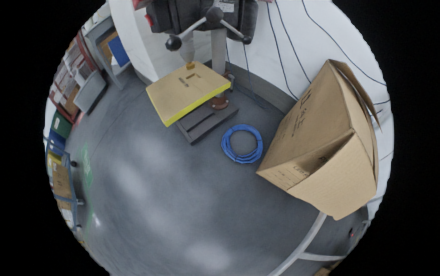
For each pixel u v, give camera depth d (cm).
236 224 33.7
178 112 25.1
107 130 50.6
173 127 50.4
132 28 16.2
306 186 12.2
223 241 30.4
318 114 15.5
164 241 28.7
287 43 25.6
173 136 48.6
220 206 37.0
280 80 42.0
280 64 35.6
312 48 19.5
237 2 11.2
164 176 41.3
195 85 28.6
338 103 9.4
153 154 45.0
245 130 49.6
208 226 33.4
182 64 43.9
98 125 52.8
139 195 37.0
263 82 49.3
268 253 25.7
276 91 47.7
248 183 40.5
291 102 45.4
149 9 6.5
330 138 9.7
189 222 33.9
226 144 47.1
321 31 10.9
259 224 33.1
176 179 41.0
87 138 48.1
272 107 55.3
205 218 34.9
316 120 15.7
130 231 27.7
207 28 15.8
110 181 37.6
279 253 24.5
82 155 41.2
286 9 12.7
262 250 27.0
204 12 10.3
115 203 33.0
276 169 26.8
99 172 38.6
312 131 15.8
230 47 44.7
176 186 39.9
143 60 34.0
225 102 50.2
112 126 51.7
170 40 10.4
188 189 39.6
